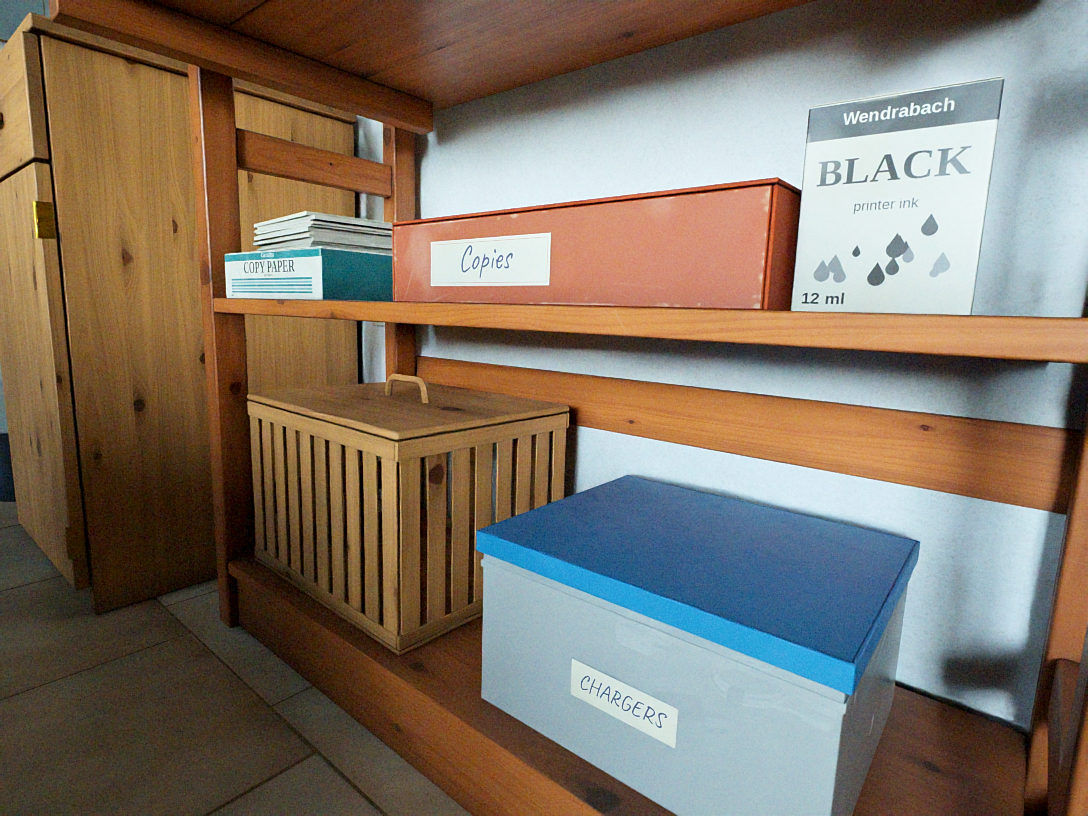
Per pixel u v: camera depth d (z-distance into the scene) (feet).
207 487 3.075
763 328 1.012
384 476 1.904
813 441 1.982
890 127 0.991
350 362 3.621
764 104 2.018
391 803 1.773
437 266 1.620
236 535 2.645
